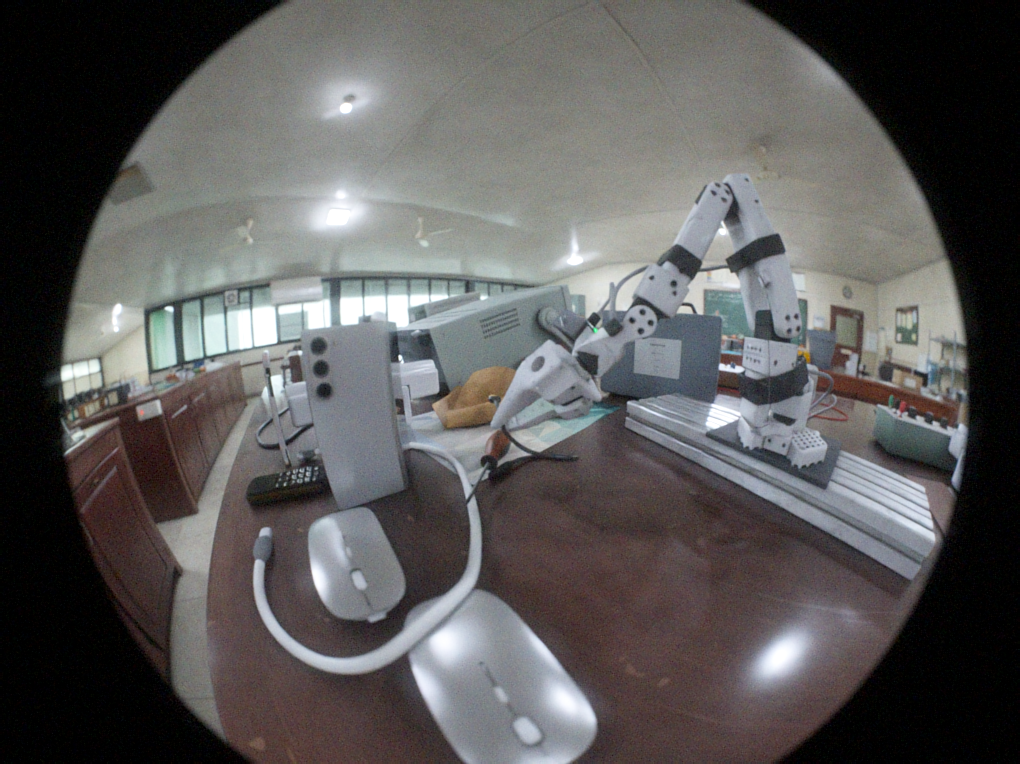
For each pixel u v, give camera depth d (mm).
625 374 529
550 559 166
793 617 66
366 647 89
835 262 2614
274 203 2090
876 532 60
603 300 8393
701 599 111
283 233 2810
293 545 150
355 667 67
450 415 391
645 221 4040
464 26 562
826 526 112
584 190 3157
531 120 1681
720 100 846
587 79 1072
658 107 1218
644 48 620
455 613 106
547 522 205
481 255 6160
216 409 1878
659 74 832
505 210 4016
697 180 2245
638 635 99
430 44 680
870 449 184
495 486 259
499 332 607
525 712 55
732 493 206
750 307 186
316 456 299
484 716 52
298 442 335
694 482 237
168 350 2802
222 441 1896
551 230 5070
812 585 77
